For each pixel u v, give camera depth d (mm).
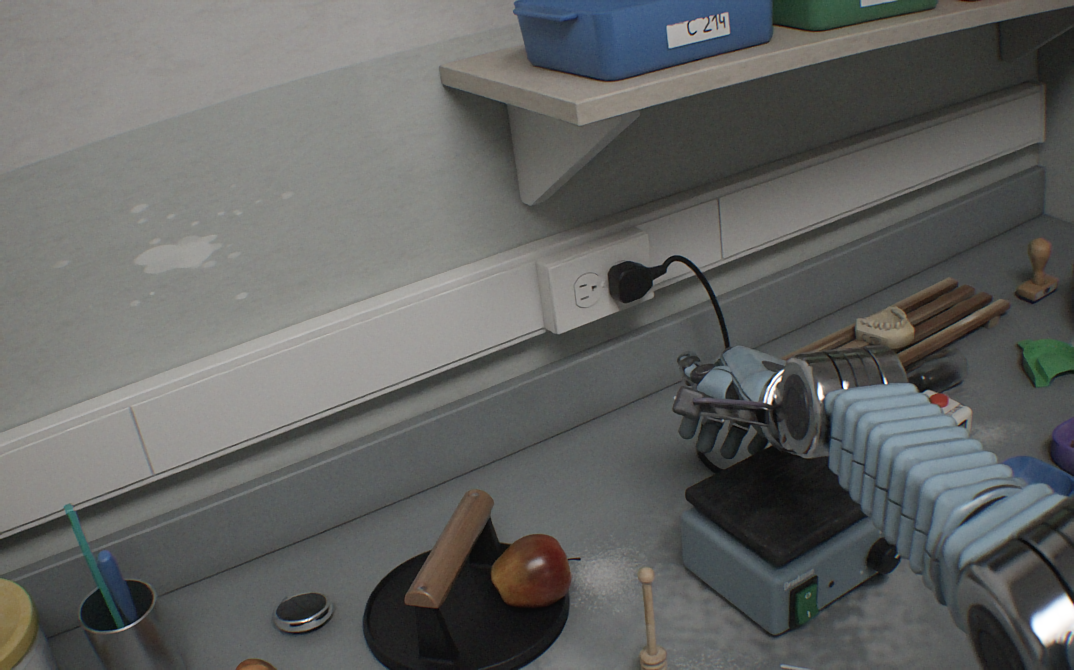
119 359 880
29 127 777
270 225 912
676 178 1114
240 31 841
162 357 900
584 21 780
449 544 842
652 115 1073
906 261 1319
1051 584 350
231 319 922
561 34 815
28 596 766
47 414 860
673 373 1173
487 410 1065
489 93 869
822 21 877
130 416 870
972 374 1101
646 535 949
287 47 866
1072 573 349
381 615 885
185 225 873
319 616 877
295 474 981
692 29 808
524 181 1006
